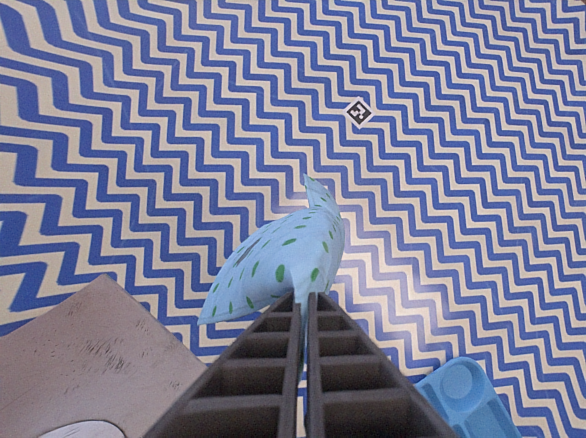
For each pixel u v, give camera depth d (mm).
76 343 391
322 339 66
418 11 562
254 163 469
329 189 481
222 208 451
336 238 183
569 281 521
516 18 596
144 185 439
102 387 388
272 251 131
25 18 456
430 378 437
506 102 559
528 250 518
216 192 454
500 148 541
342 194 483
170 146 454
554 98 579
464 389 460
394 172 503
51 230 414
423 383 434
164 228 434
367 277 468
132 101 456
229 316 178
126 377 392
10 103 435
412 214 496
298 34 516
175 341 405
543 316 503
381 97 521
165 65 472
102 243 418
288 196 469
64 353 389
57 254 410
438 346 468
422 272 483
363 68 525
